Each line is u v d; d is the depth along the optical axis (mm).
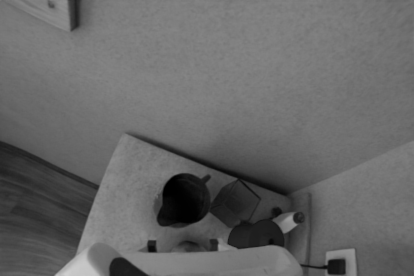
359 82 296
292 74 321
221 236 502
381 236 357
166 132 530
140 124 523
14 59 391
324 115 377
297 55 290
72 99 485
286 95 360
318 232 519
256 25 266
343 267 382
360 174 470
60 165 1024
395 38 224
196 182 422
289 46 281
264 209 590
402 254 317
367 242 378
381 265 336
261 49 296
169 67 357
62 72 405
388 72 265
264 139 478
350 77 294
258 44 290
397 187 366
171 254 186
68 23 275
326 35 250
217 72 349
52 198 1049
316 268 441
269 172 602
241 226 519
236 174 650
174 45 318
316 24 242
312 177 582
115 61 362
